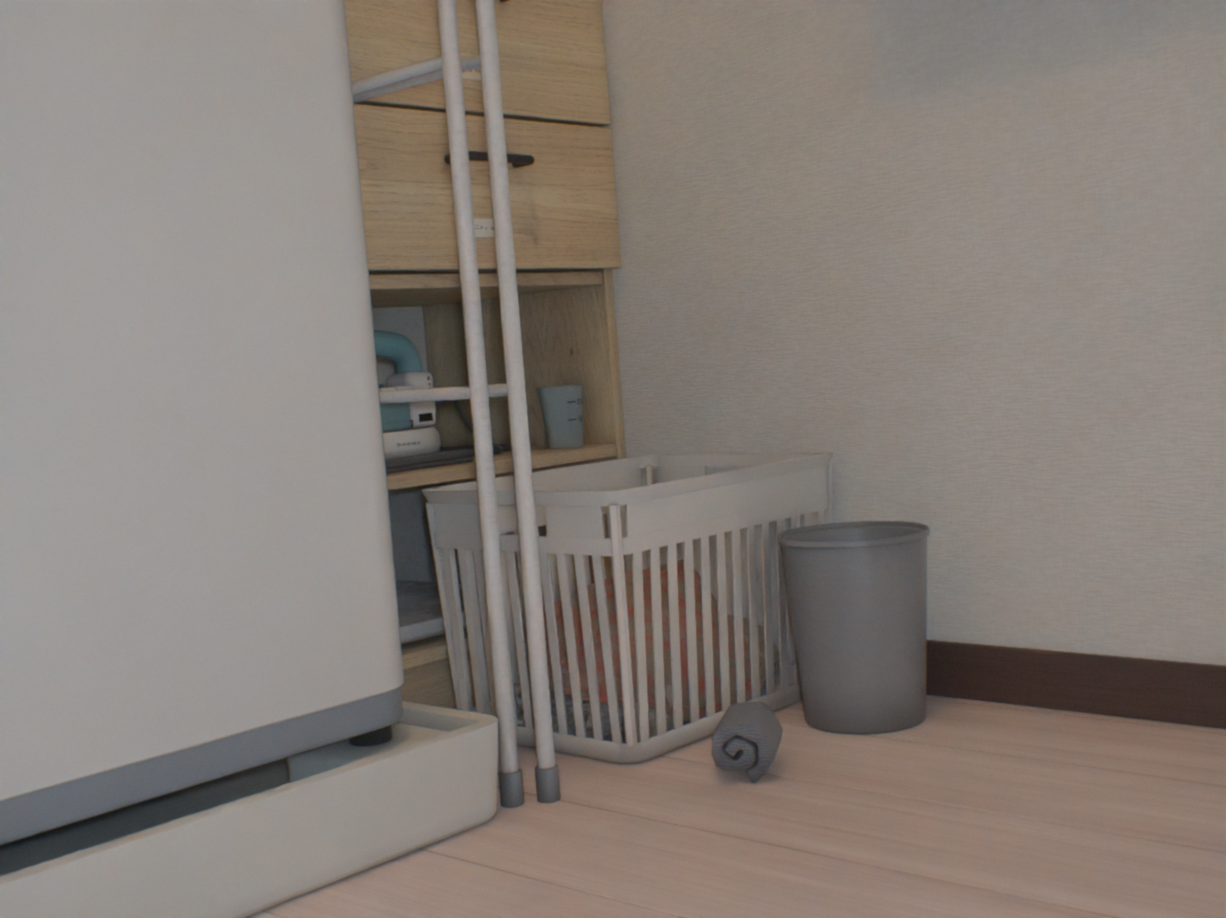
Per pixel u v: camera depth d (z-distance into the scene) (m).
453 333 1.971
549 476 1.644
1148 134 1.344
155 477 1.041
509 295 1.244
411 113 1.534
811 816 1.184
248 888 1.050
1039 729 1.388
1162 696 1.379
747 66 1.634
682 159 1.709
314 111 1.146
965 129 1.465
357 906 1.062
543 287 1.746
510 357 1.248
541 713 1.269
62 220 0.992
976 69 1.451
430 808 1.174
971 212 1.469
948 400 1.508
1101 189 1.378
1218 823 1.101
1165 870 1.015
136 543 1.030
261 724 1.104
